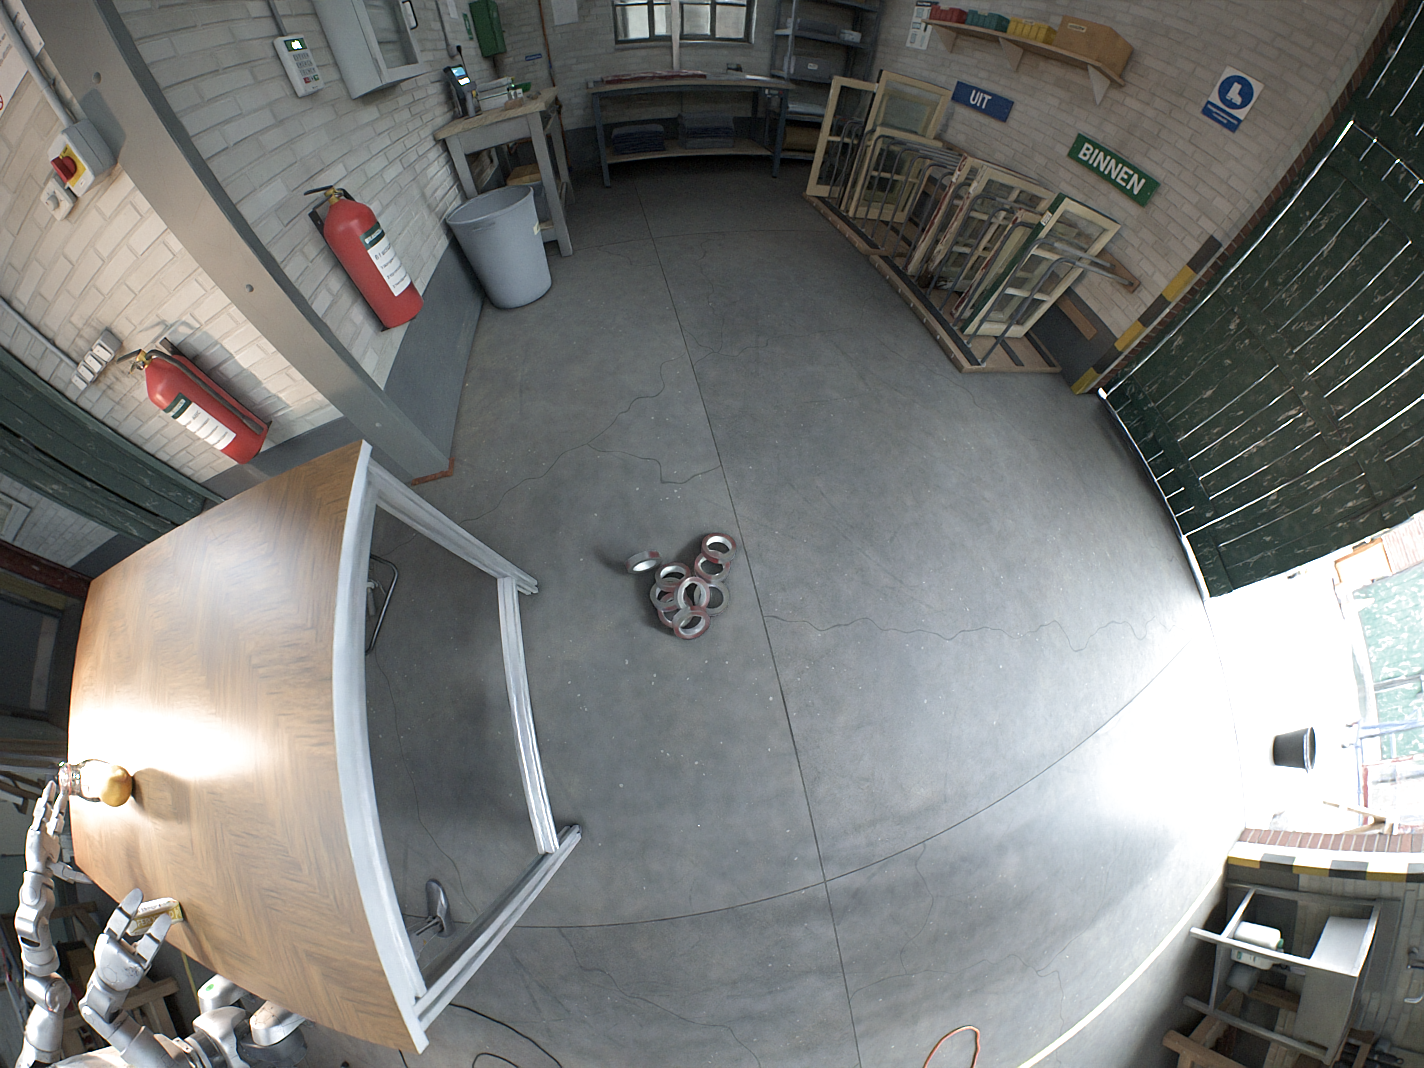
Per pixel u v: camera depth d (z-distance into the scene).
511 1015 0.557
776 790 0.912
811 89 2.324
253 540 0.370
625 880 0.800
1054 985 0.471
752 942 0.715
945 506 1.275
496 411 1.453
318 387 0.785
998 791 0.857
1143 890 0.553
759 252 1.982
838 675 1.043
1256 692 0.777
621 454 1.355
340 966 0.160
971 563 1.182
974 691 1.001
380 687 0.992
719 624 1.110
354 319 0.796
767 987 0.643
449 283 1.408
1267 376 0.568
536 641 1.082
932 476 1.328
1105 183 0.896
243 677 0.289
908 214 1.664
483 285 1.633
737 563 1.188
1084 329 1.391
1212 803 0.616
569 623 1.107
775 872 0.810
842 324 1.692
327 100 0.442
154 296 0.300
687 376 1.516
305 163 0.467
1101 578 1.141
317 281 0.625
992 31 0.765
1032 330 1.773
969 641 1.069
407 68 0.608
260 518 0.386
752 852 0.838
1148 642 1.007
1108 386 1.544
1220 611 1.019
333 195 0.535
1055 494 1.308
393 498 0.511
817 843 0.845
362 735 0.326
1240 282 0.552
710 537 1.186
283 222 0.464
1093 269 0.966
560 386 1.502
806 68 1.946
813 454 1.359
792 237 2.094
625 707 1.010
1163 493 1.316
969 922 0.674
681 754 0.957
